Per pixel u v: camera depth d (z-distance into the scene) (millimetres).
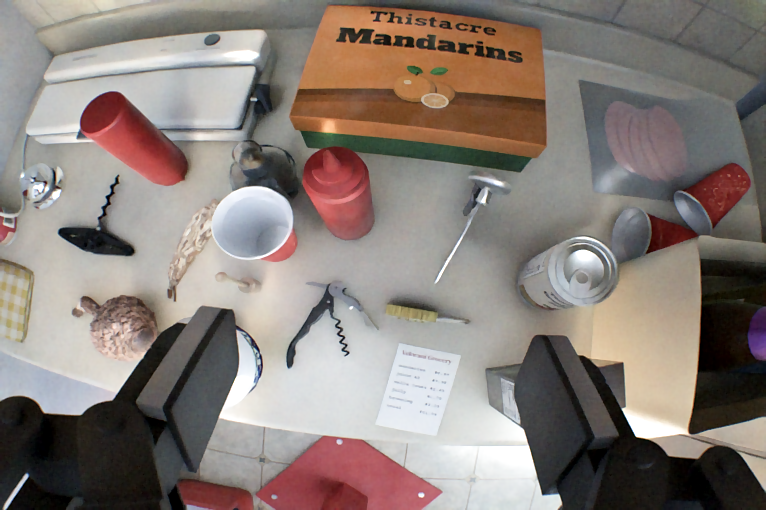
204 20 557
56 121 490
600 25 492
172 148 440
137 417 56
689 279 304
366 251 512
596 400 72
